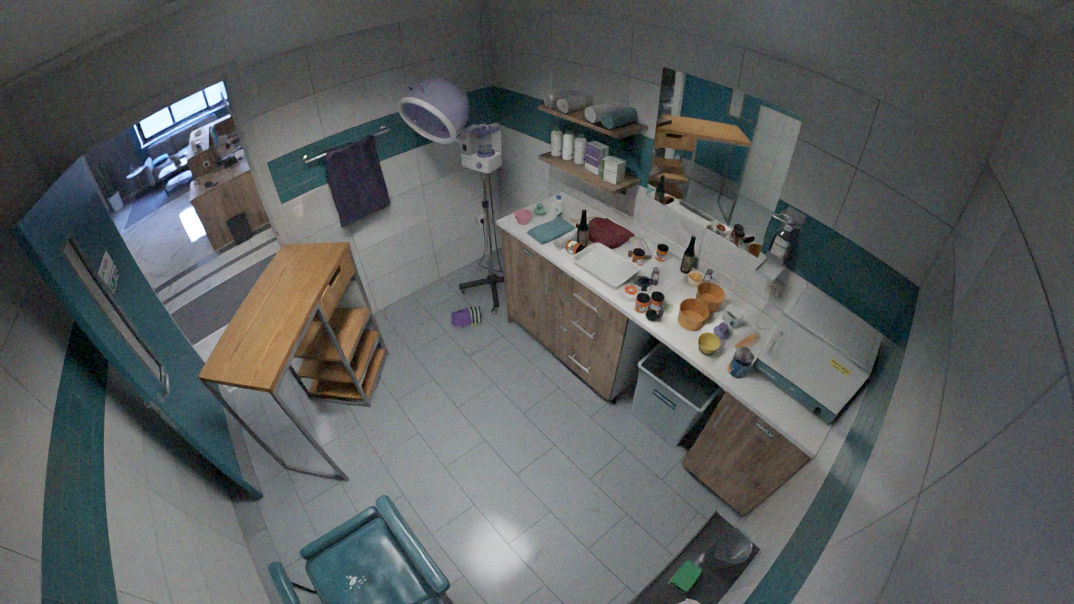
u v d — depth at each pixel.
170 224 4.636
